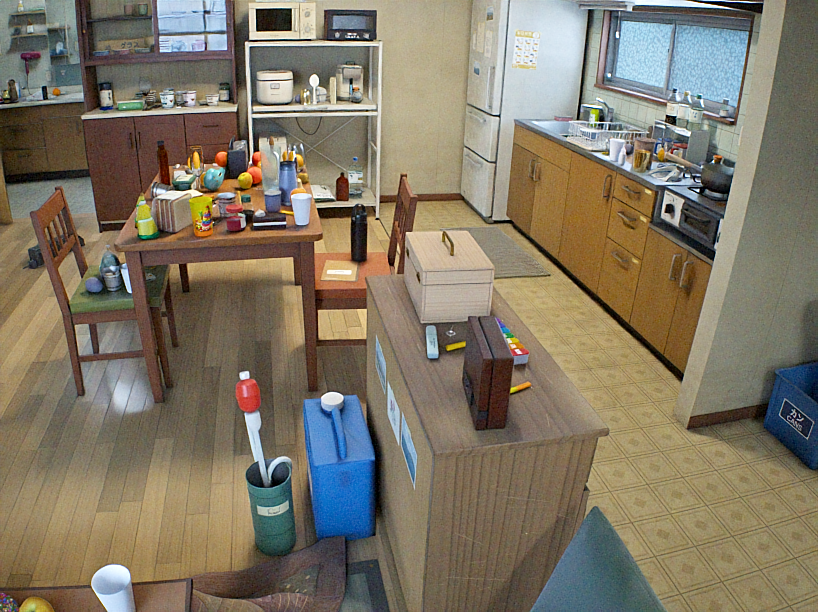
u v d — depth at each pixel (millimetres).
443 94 4705
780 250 2051
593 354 2860
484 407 1117
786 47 1707
